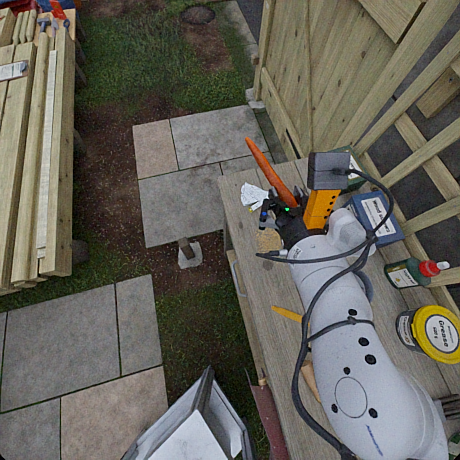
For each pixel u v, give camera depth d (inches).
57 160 48.53
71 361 44.51
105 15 89.76
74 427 40.63
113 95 72.85
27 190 46.25
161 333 46.88
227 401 38.16
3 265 40.37
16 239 42.24
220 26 88.35
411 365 18.88
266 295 20.83
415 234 23.47
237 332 46.99
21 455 38.68
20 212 44.30
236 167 62.97
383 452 5.62
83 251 50.47
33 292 49.03
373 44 28.29
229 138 66.86
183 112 70.53
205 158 63.93
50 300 48.74
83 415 41.33
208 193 59.62
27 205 45.06
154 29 85.13
